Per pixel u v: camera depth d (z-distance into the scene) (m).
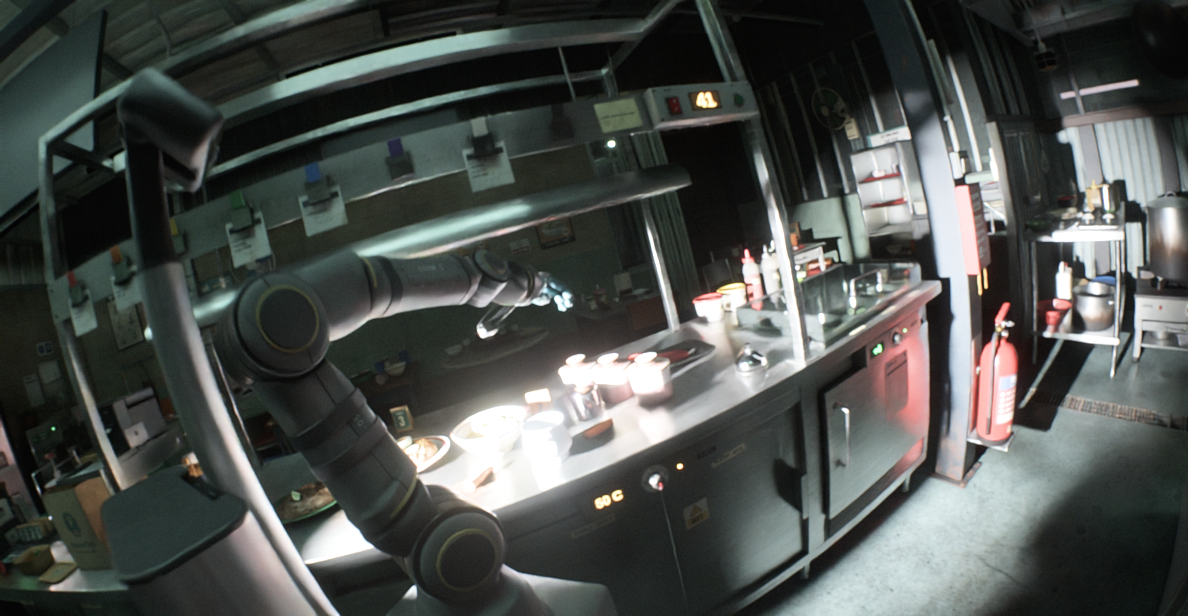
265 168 3.387
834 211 4.105
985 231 1.056
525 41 1.006
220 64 2.335
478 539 0.351
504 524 0.803
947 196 1.089
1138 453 0.600
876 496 1.177
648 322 2.854
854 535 1.261
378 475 0.322
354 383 3.027
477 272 0.541
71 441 2.153
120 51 1.496
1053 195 1.842
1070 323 1.384
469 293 0.530
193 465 0.712
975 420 1.187
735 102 0.817
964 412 1.178
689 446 0.852
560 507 0.837
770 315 1.414
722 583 1.017
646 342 1.552
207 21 1.819
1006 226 1.608
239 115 0.807
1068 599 0.456
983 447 1.299
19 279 1.824
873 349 1.028
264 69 2.749
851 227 3.947
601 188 1.041
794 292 0.935
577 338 3.978
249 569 0.143
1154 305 0.805
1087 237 1.114
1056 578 0.552
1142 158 0.981
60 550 0.562
